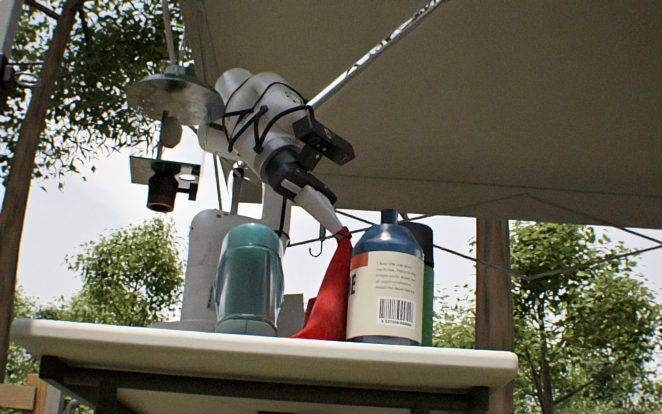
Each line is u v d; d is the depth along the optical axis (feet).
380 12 9.777
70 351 3.402
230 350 3.310
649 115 10.921
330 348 3.317
